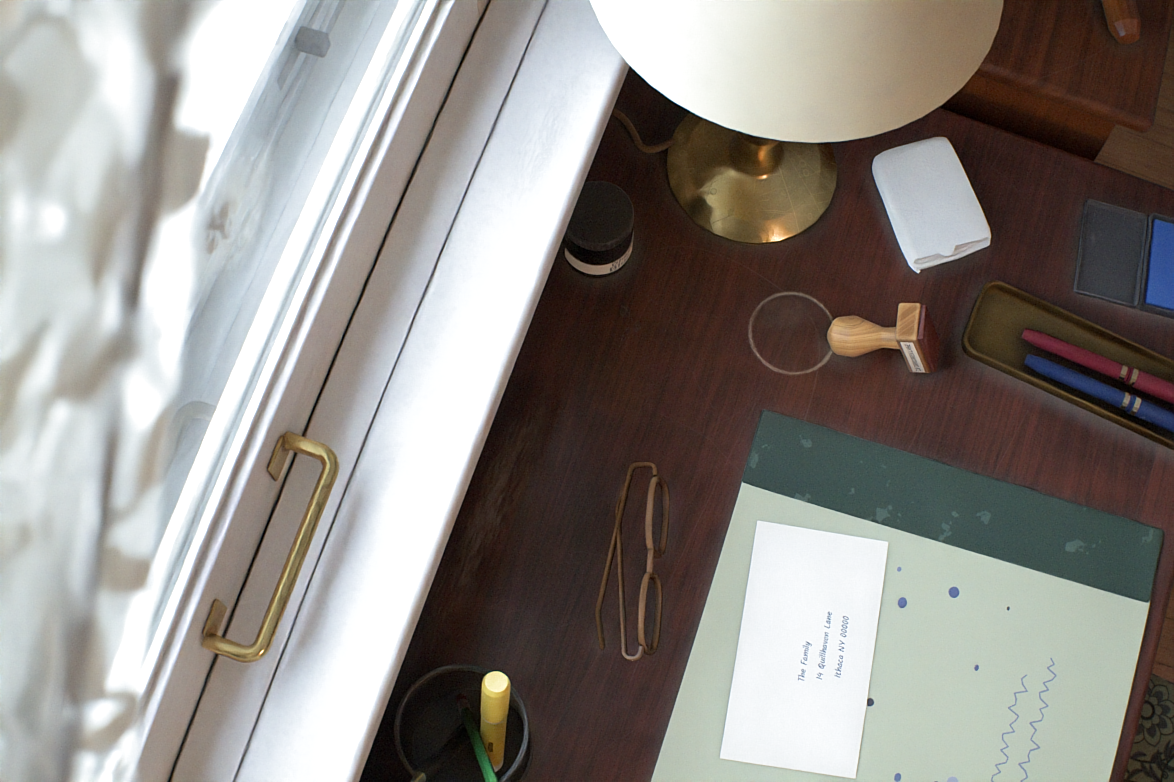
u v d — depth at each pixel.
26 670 0.214
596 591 1.098
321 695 0.903
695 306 1.165
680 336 1.157
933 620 1.090
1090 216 1.191
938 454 1.131
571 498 1.118
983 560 1.103
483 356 0.970
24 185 0.180
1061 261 1.181
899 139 1.211
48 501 0.204
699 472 1.125
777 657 1.079
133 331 0.197
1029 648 1.084
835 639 1.084
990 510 1.114
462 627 1.089
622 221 1.115
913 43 0.850
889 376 1.150
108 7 0.179
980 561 1.103
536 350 1.152
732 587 1.096
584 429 1.134
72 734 0.216
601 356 1.152
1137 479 1.127
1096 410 1.131
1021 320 1.162
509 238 0.994
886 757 1.059
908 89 0.875
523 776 1.047
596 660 1.083
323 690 0.904
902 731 1.065
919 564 1.102
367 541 0.933
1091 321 1.166
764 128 0.886
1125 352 1.155
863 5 0.817
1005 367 1.139
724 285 1.170
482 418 0.958
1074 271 1.178
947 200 1.175
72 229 0.191
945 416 1.140
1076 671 1.078
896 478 1.121
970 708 1.070
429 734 1.062
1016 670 1.079
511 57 1.036
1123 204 1.197
